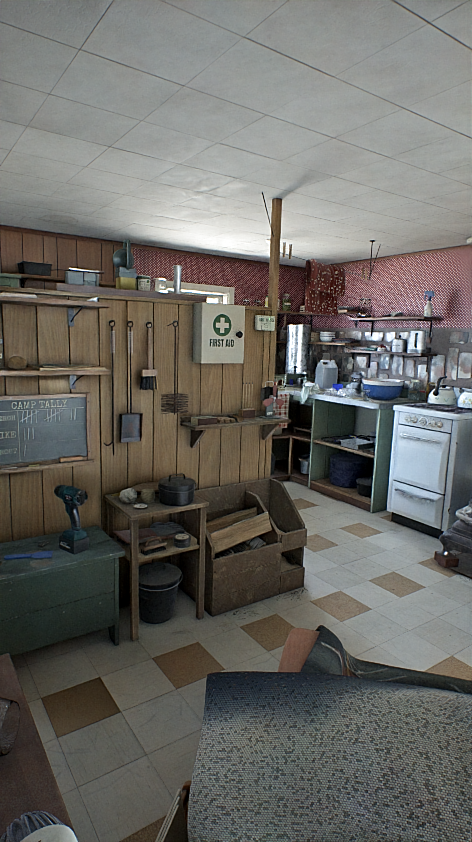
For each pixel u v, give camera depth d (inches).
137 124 73.06
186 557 105.41
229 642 90.27
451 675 83.18
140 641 89.72
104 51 54.52
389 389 160.75
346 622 97.91
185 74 58.74
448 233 137.67
